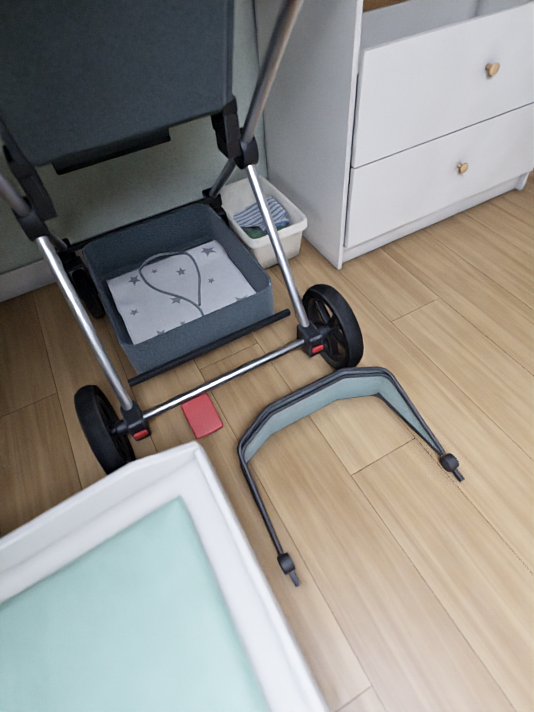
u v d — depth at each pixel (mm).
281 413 958
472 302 1254
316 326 1128
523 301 1241
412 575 820
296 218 1375
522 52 1110
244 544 582
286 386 1117
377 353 1162
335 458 981
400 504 906
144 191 1401
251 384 1129
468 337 1173
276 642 535
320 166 1213
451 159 1263
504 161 1395
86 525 673
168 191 1442
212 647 514
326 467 969
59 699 514
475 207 1545
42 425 1098
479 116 1196
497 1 1359
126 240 1173
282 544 873
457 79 1068
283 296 1330
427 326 1209
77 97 619
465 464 950
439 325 1208
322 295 990
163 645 524
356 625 776
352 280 1352
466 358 1130
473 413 1027
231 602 570
